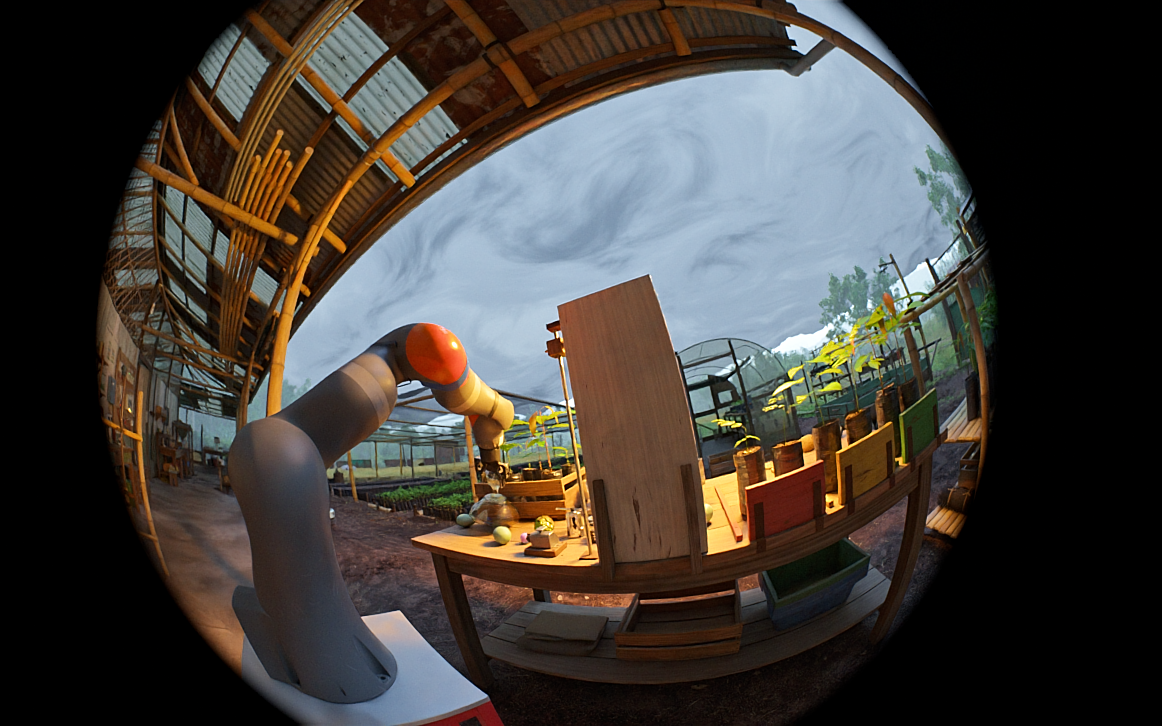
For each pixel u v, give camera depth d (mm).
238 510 1903
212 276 1730
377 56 769
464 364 635
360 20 492
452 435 11564
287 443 233
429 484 7578
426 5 554
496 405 823
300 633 105
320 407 347
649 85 975
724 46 703
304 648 90
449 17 669
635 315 646
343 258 1850
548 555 615
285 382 32353
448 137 1343
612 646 630
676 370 572
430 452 27268
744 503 535
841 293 16036
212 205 674
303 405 334
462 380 649
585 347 685
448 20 685
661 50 816
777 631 340
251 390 4581
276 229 1220
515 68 932
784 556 353
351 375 397
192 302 1934
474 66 848
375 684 115
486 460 913
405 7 527
